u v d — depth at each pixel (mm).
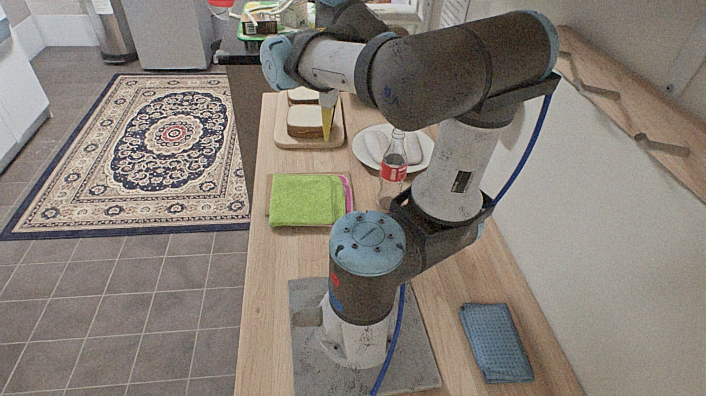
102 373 1419
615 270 457
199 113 2700
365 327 521
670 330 390
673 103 371
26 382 1386
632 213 430
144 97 2822
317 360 566
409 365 567
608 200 463
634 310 432
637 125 399
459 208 478
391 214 515
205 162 2313
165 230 1918
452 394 550
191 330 1554
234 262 1803
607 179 463
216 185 2170
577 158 512
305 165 910
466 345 604
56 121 2572
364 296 475
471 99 334
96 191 2096
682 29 366
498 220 728
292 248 729
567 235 538
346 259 444
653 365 411
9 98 2198
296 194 805
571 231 530
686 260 371
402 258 464
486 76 330
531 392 556
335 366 561
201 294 1674
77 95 2822
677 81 368
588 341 506
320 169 901
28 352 1464
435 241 490
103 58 3229
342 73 396
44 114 2573
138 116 2640
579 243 515
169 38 2951
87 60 3231
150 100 2795
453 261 722
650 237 409
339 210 785
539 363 582
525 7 614
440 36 318
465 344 605
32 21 3227
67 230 1891
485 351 580
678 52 370
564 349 554
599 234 479
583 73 472
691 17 357
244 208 2047
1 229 1889
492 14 719
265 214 783
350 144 978
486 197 536
